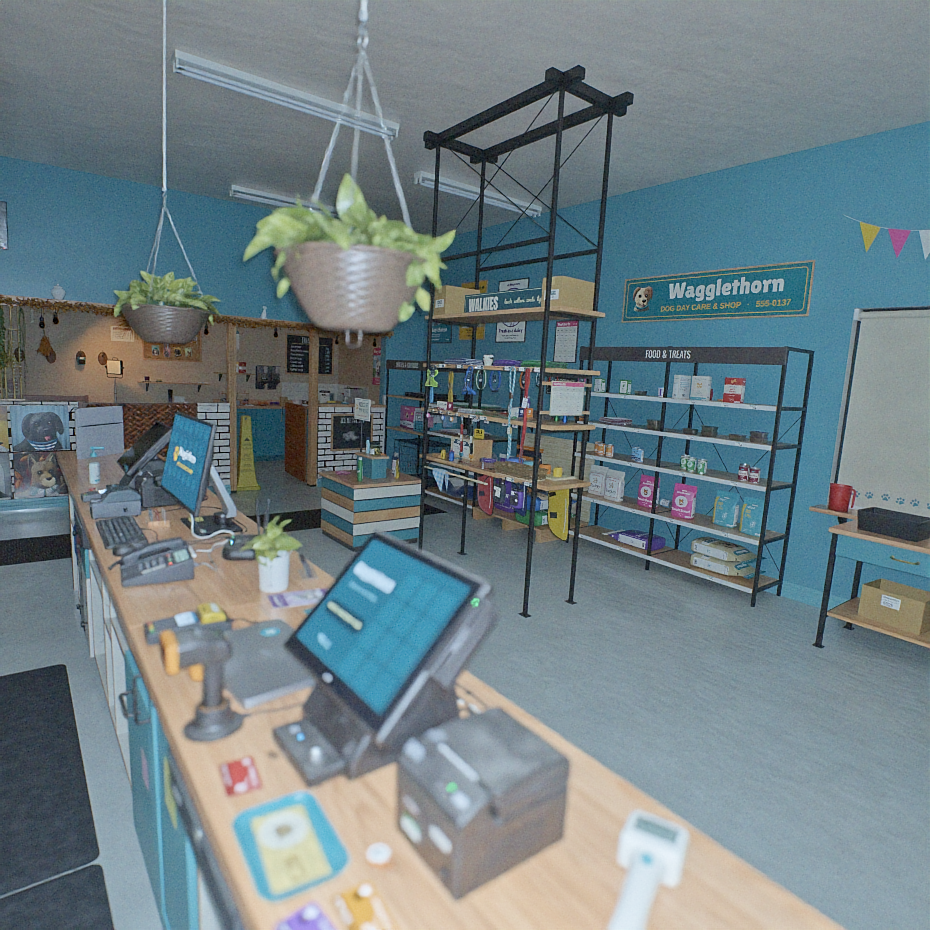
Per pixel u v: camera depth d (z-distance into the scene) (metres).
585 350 5.477
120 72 3.683
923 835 2.118
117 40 3.300
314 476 7.797
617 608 4.183
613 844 0.826
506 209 6.409
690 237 5.093
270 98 3.811
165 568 1.687
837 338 4.217
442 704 1.008
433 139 4.433
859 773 2.467
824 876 1.921
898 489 4.004
